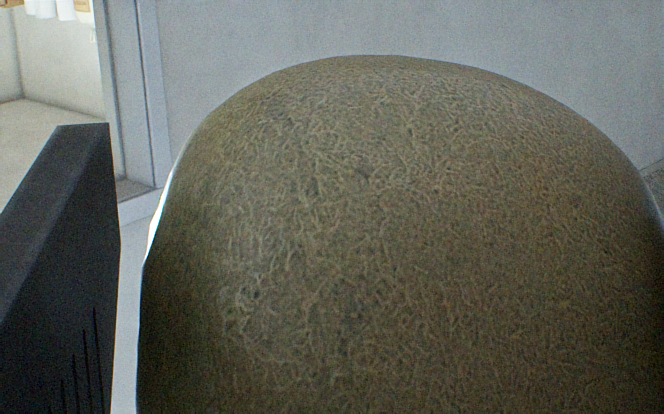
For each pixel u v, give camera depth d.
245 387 0.092
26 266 0.085
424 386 0.092
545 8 4.723
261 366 0.092
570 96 4.925
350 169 0.096
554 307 0.097
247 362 0.092
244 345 0.093
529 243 0.097
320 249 0.092
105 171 0.108
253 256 0.094
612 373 0.098
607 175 0.106
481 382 0.093
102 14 3.500
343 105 0.101
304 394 0.091
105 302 0.107
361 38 4.047
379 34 4.104
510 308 0.095
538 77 4.757
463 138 0.100
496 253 0.096
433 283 0.093
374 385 0.091
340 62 0.107
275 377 0.091
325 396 0.091
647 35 5.249
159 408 0.100
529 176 0.100
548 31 4.758
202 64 3.600
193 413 0.096
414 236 0.094
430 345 0.092
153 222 0.112
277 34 3.787
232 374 0.093
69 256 0.095
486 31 4.495
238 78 3.703
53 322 0.090
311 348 0.091
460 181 0.097
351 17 4.000
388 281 0.092
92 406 0.100
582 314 0.098
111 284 0.109
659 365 0.103
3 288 0.082
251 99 0.105
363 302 0.092
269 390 0.092
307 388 0.091
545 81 4.793
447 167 0.098
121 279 3.511
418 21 4.229
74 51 6.645
